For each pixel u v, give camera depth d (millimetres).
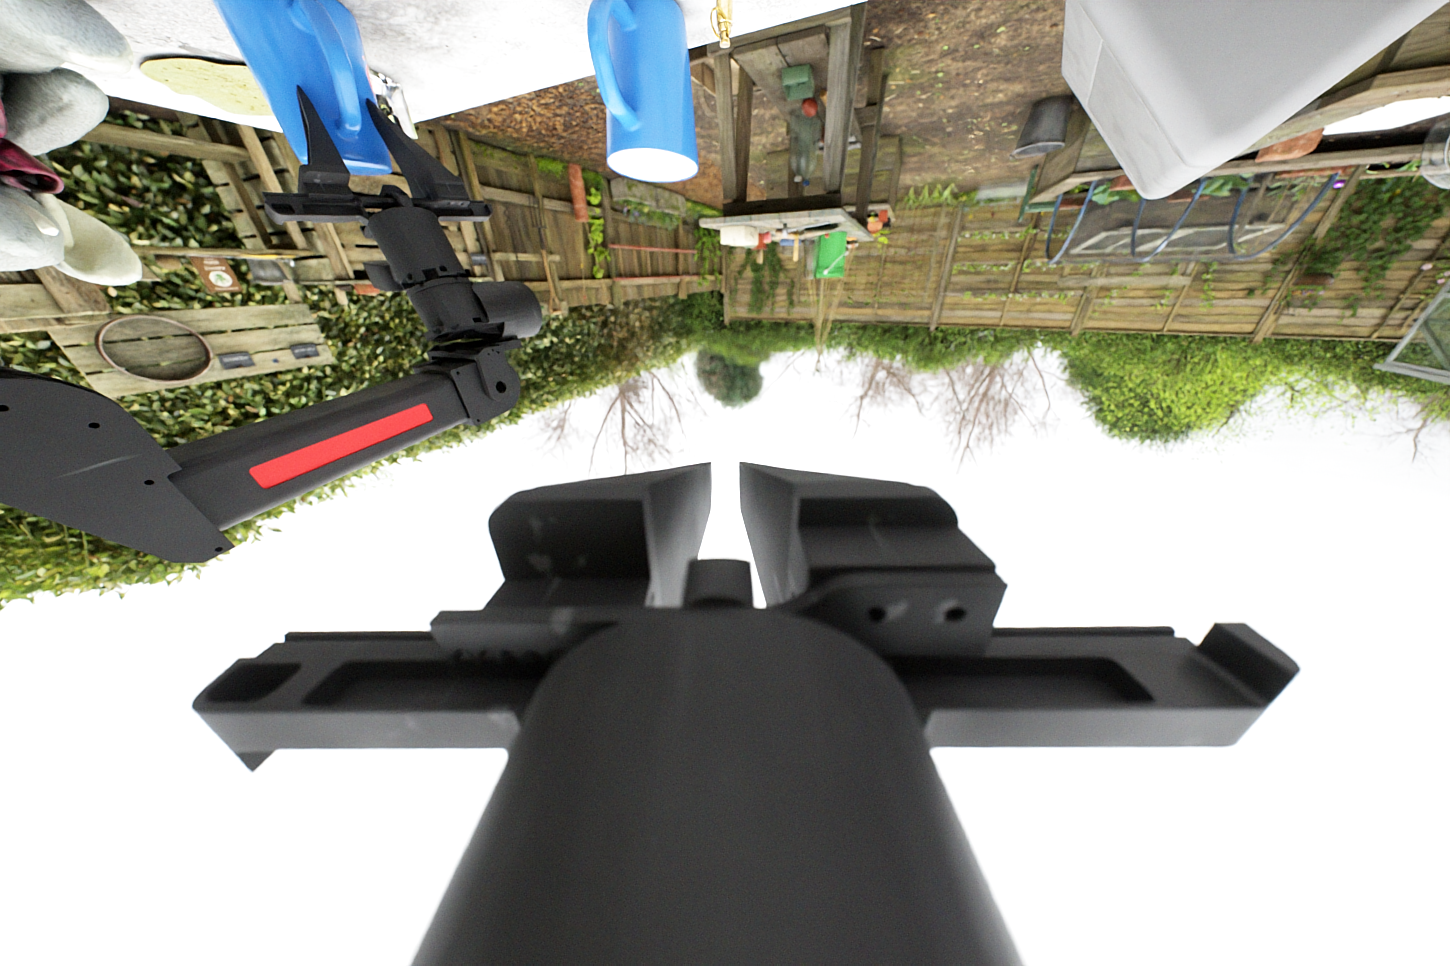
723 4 257
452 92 470
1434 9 318
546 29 352
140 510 206
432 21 338
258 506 258
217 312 2129
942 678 66
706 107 1911
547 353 5381
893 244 5996
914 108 2485
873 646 60
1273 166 1407
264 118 535
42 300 1303
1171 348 5641
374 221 330
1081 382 16247
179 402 2742
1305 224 4346
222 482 242
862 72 2022
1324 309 4551
